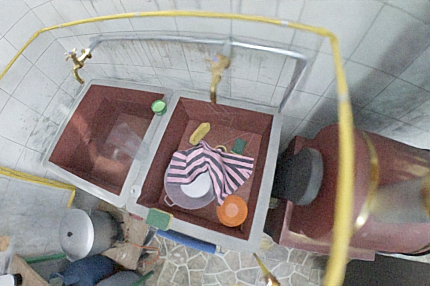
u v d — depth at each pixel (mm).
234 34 500
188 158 825
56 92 786
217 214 759
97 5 478
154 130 785
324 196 451
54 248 895
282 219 681
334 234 363
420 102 427
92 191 693
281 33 447
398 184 259
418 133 557
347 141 233
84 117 979
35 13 517
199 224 652
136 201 665
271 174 663
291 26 362
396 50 335
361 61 421
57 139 826
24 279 535
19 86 574
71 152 933
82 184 709
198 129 908
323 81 554
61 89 812
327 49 437
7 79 509
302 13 370
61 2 466
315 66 510
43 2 462
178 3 440
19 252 637
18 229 644
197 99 832
